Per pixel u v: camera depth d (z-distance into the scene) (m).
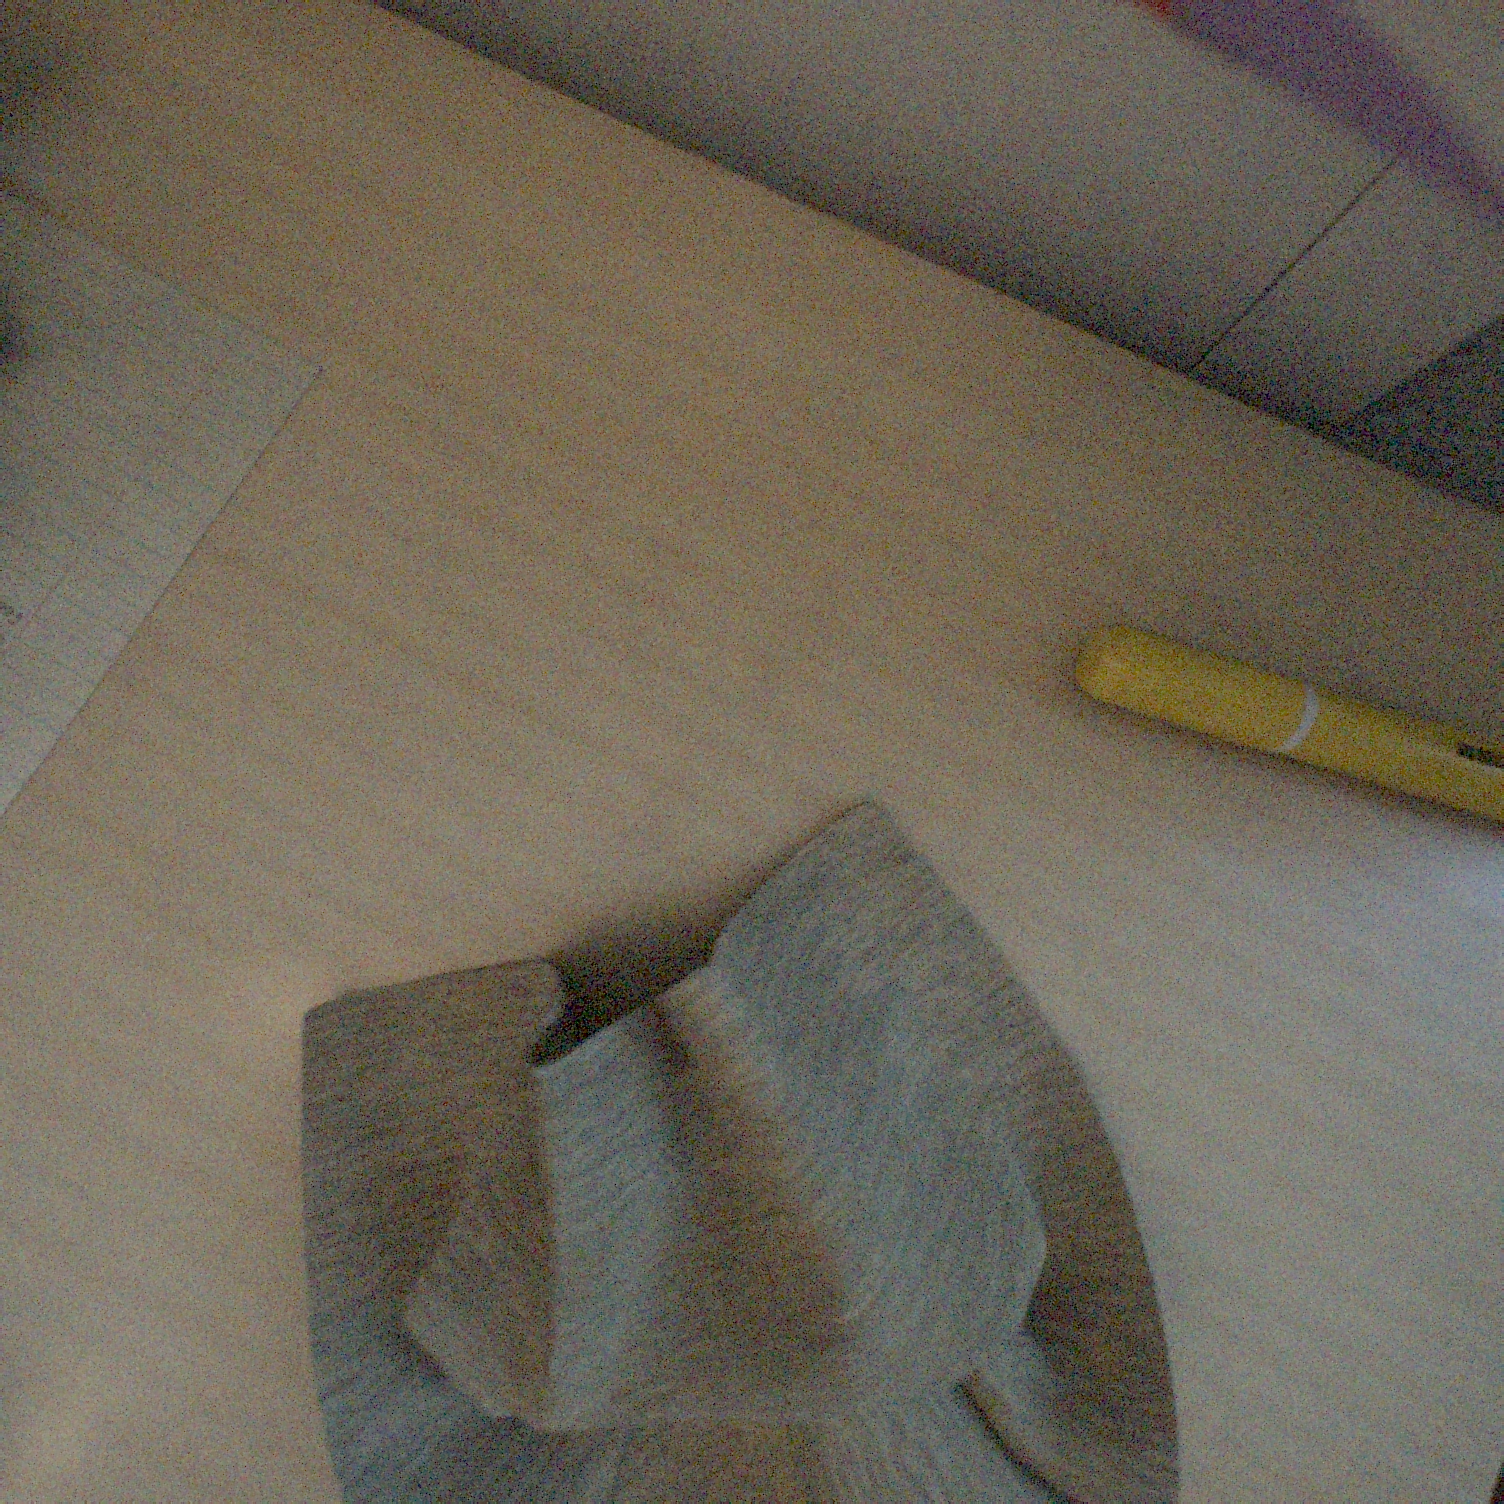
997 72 0.153
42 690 0.170
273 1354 0.150
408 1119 0.152
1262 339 0.178
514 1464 0.133
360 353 0.181
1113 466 0.175
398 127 0.190
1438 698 0.167
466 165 0.188
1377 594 0.171
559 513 0.175
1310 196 0.147
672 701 0.168
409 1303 0.119
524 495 0.176
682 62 0.185
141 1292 0.152
